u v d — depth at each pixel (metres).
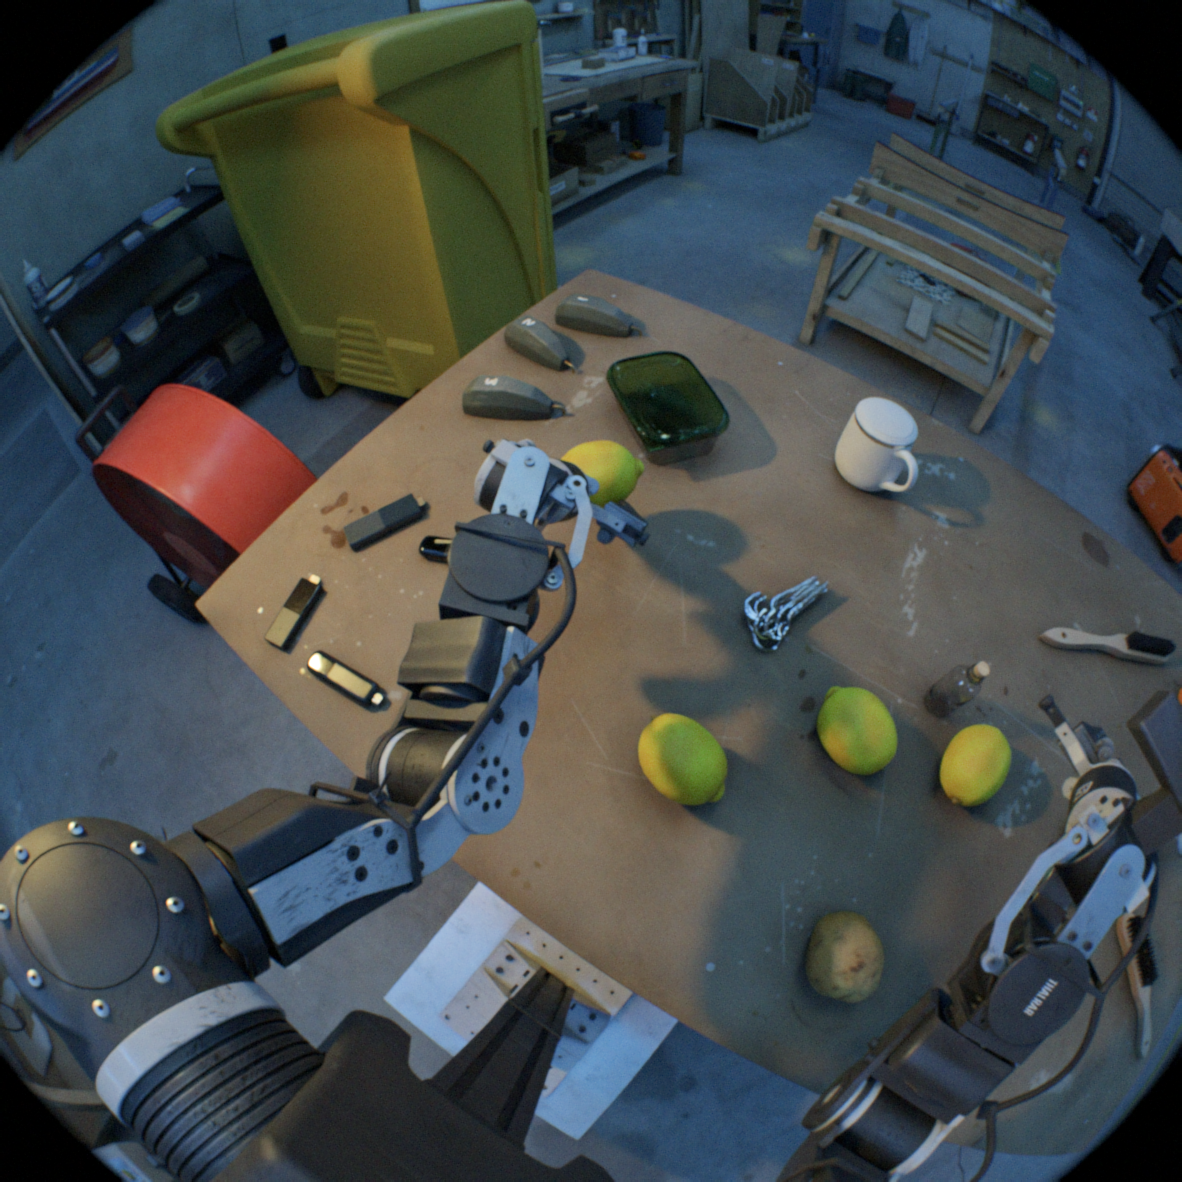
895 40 4.038
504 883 0.512
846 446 0.692
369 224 1.209
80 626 1.562
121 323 1.616
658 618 0.644
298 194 1.168
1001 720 0.569
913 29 3.725
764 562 0.677
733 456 0.759
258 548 0.706
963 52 3.607
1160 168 2.602
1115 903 0.192
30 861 0.136
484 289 1.479
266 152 1.053
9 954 0.100
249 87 0.769
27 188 0.861
